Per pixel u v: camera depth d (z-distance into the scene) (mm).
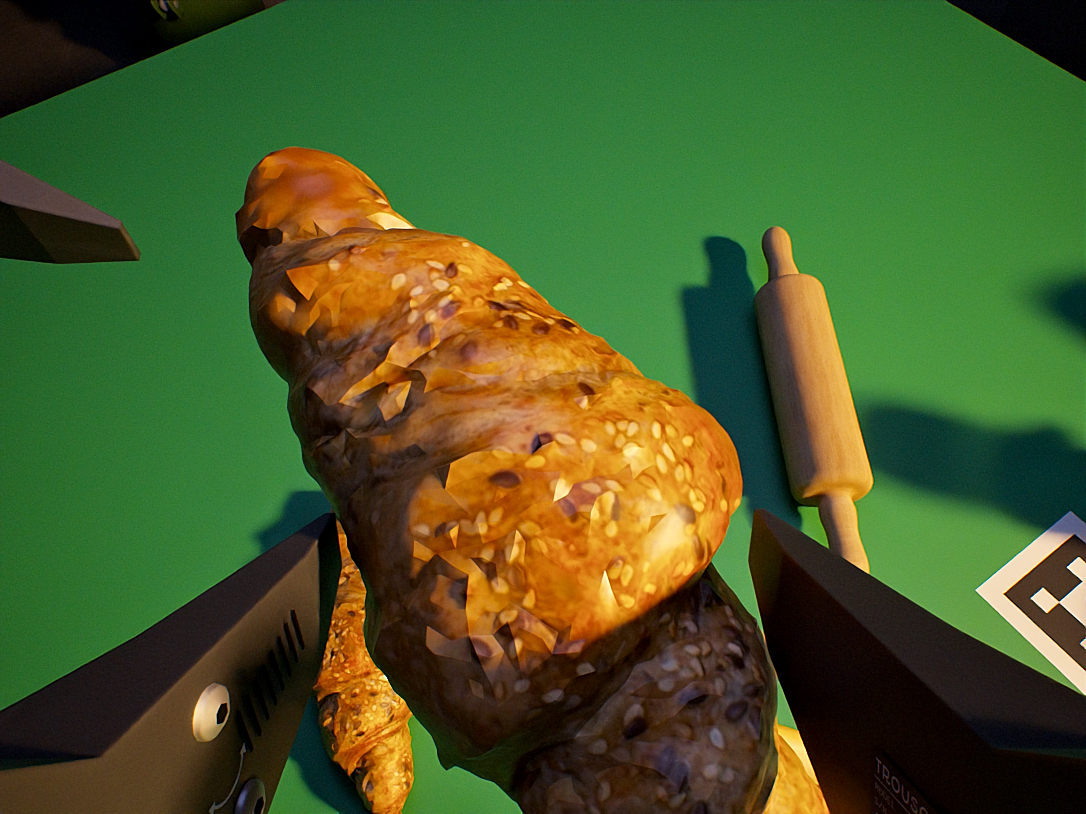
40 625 428
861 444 421
